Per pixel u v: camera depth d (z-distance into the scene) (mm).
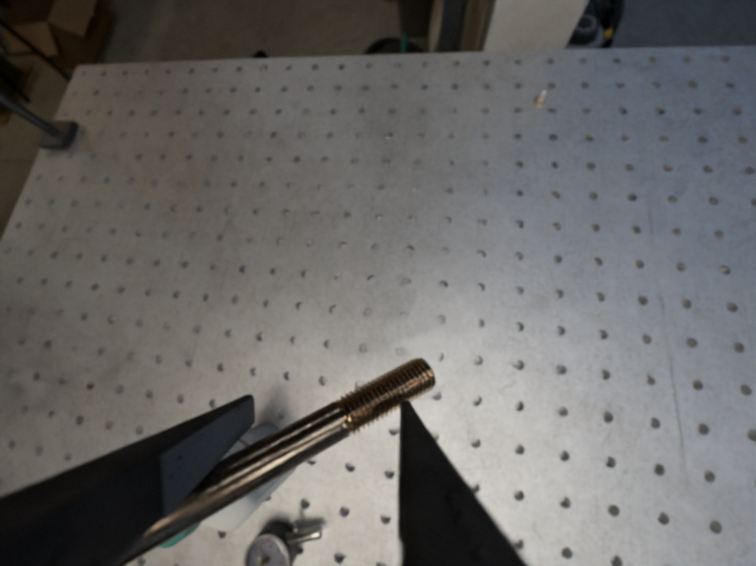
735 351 338
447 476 76
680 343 346
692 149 402
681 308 355
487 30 615
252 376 396
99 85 572
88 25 1815
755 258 359
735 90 416
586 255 384
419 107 471
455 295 391
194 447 101
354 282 412
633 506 314
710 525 311
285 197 459
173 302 437
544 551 313
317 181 459
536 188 414
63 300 461
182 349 417
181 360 414
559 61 462
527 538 318
